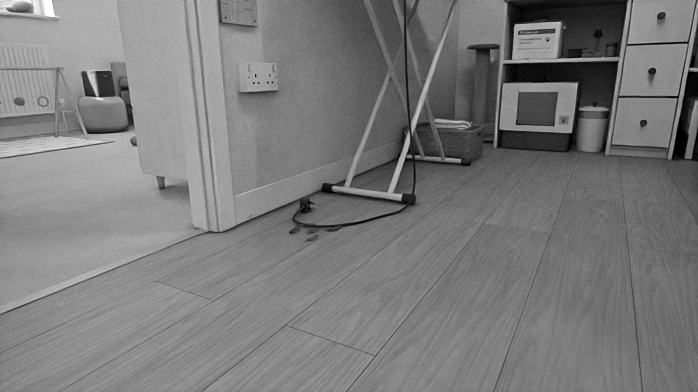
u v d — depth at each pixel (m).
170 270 1.063
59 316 0.866
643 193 1.656
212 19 1.184
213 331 0.807
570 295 0.916
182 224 1.390
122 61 4.081
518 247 1.169
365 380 0.672
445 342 0.763
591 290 0.935
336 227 1.321
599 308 0.864
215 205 1.296
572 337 0.772
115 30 4.095
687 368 0.688
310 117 1.661
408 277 1.007
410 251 1.153
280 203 1.552
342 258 1.116
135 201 1.654
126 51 1.670
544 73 2.894
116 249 1.197
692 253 1.114
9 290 0.975
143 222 1.415
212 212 1.302
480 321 0.826
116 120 3.678
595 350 0.735
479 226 1.331
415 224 1.357
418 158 2.304
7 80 3.333
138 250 1.188
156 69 1.609
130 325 0.831
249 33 1.330
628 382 0.659
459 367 0.698
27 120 3.560
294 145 1.596
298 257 1.127
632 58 2.232
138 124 1.740
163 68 1.588
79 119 3.156
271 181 1.507
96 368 0.709
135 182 1.951
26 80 3.442
